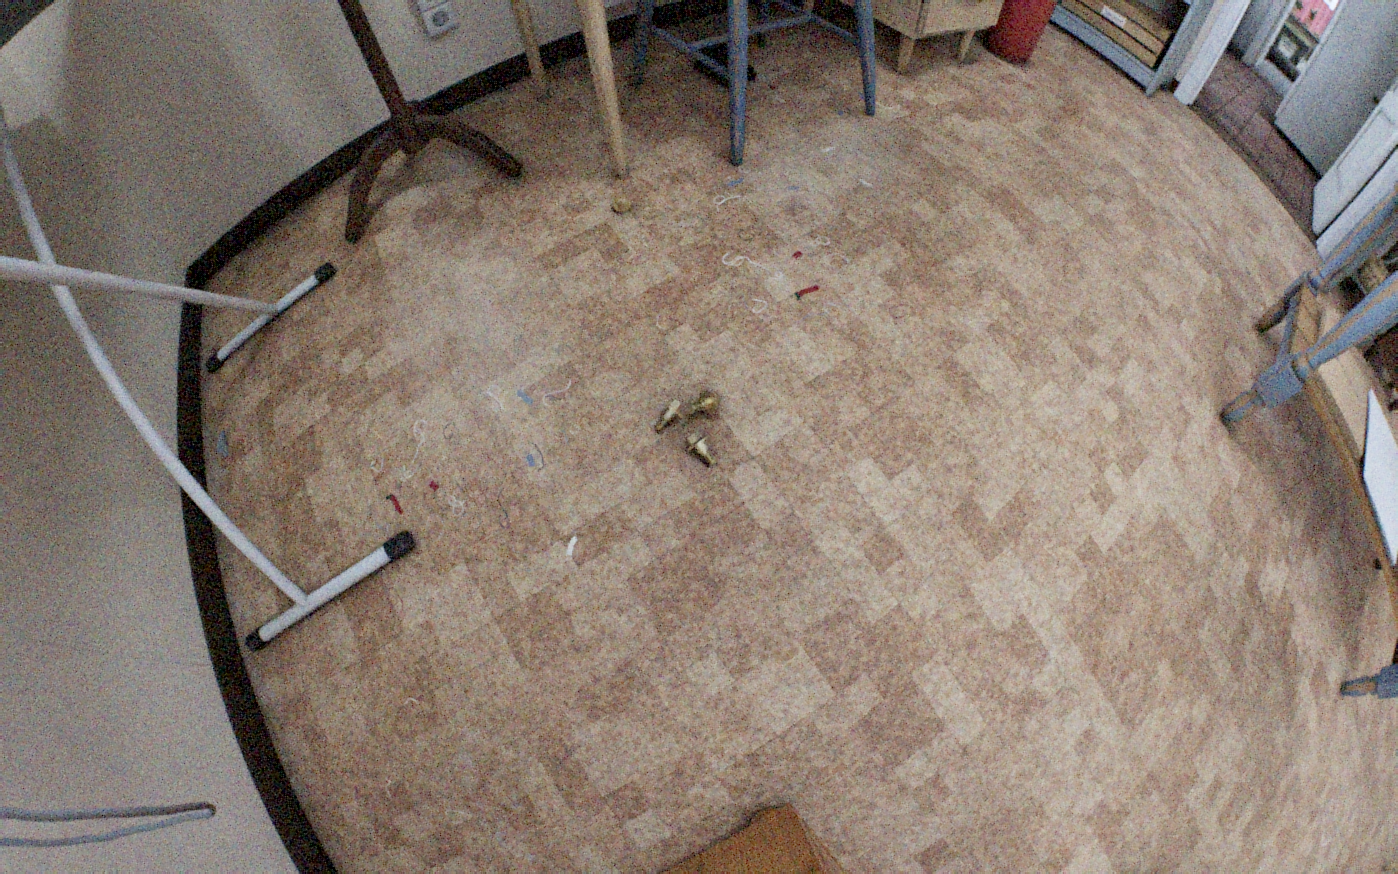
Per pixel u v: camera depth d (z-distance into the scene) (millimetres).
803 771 523
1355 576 473
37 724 142
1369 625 407
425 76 950
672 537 649
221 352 784
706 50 1015
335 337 801
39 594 230
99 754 210
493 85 1073
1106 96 1123
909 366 733
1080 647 551
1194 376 710
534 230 867
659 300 792
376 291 836
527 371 751
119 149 512
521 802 511
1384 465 365
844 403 713
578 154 950
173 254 797
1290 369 471
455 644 596
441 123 803
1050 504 638
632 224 860
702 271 812
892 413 704
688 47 823
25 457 268
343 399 748
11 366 261
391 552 621
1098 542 608
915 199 875
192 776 334
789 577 623
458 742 542
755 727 550
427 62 923
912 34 925
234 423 741
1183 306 778
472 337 781
